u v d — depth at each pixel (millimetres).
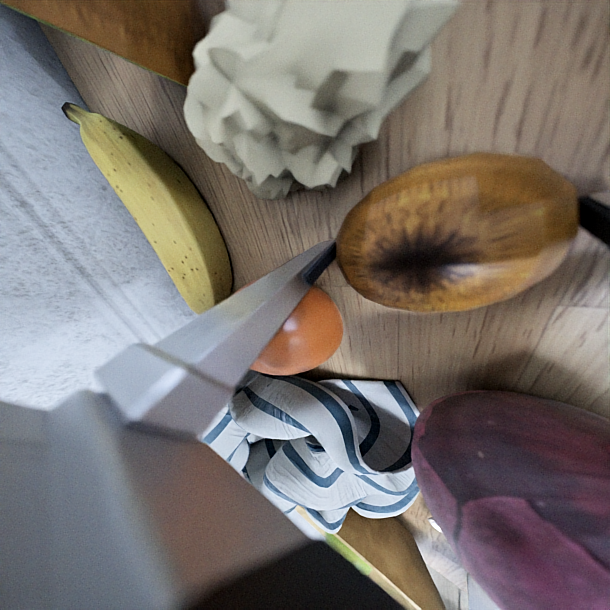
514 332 67
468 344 78
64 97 119
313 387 136
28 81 108
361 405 142
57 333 127
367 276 52
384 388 117
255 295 52
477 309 69
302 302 74
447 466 56
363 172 65
